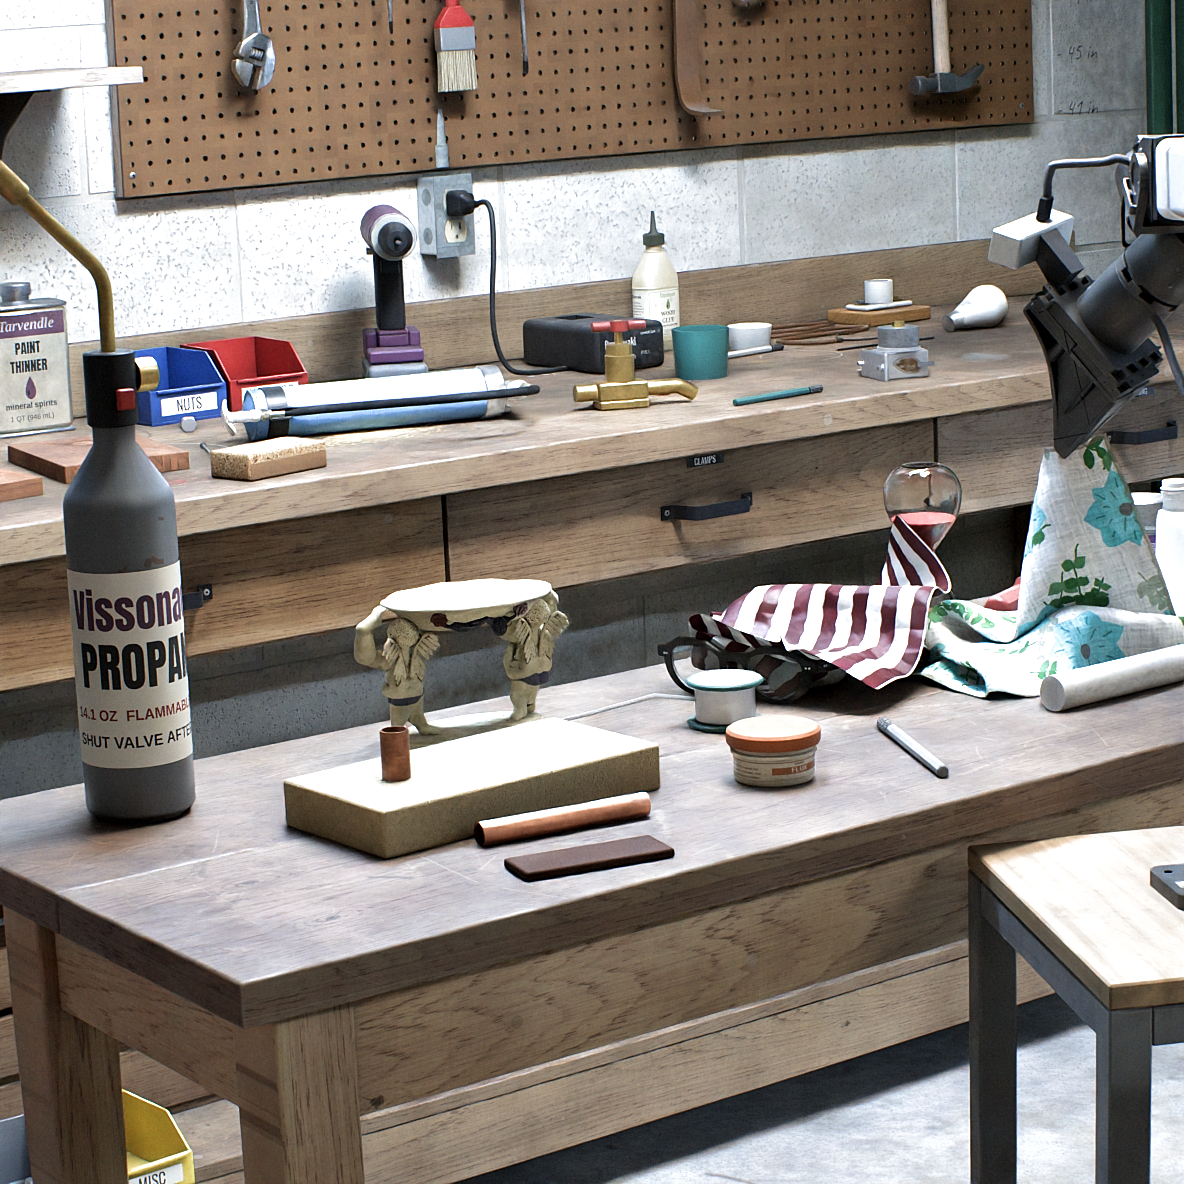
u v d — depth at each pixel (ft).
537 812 6.350
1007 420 12.314
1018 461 12.384
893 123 14.285
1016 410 12.337
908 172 14.495
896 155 14.434
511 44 12.935
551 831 6.355
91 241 11.980
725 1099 12.587
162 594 6.484
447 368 13.007
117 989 6.353
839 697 7.454
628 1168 11.892
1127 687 7.319
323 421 11.141
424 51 12.680
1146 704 7.255
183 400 11.707
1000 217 14.898
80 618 6.487
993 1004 6.641
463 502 10.778
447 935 5.749
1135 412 12.758
